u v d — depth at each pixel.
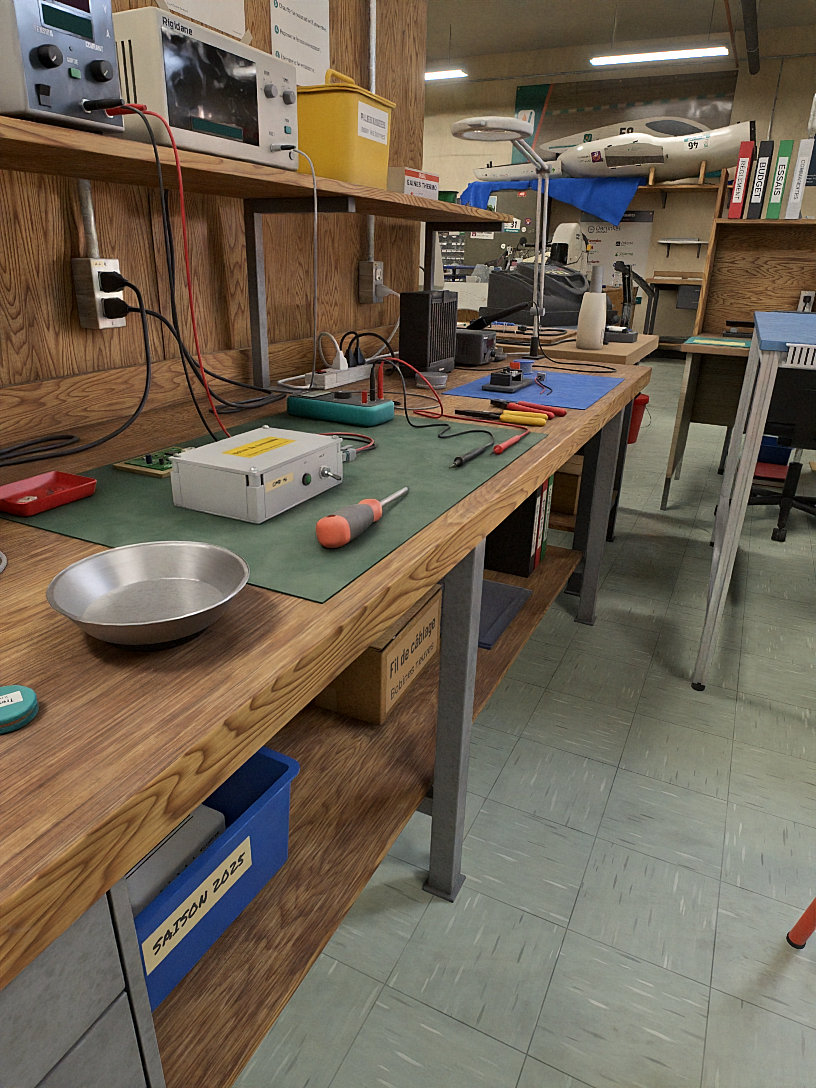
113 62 0.747
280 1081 0.937
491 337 1.823
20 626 0.518
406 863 1.287
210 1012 0.806
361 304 1.865
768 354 1.498
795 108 6.982
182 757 0.390
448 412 1.274
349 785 1.163
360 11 1.606
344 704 1.332
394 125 1.839
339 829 1.073
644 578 2.478
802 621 2.202
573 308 3.137
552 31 7.187
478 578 0.998
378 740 1.274
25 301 1.013
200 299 1.330
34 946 0.318
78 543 0.667
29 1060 0.368
